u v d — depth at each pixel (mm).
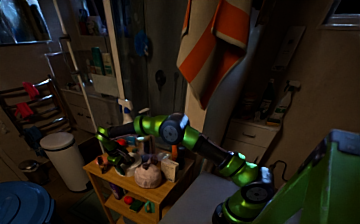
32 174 1801
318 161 162
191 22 483
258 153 1395
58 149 1431
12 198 794
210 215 667
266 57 1176
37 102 1756
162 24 1362
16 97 1595
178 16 1275
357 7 949
